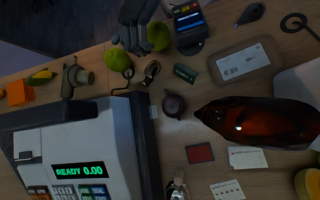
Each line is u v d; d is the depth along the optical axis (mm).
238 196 394
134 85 519
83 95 590
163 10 1355
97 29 1752
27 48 1323
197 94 447
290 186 363
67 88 530
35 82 618
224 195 405
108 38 1690
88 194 342
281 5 394
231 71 415
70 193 353
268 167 379
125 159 324
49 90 654
